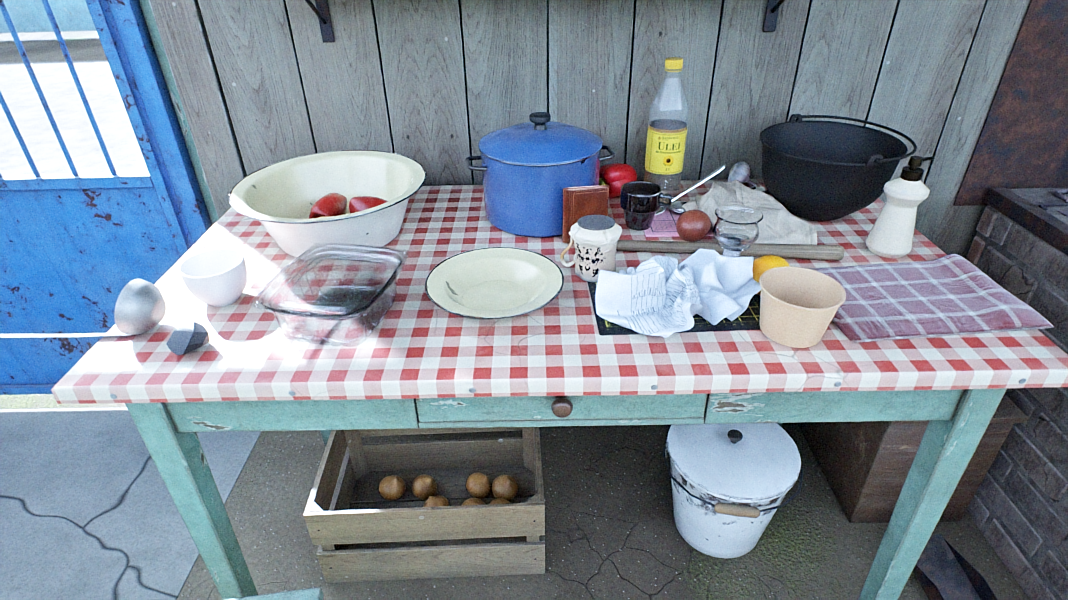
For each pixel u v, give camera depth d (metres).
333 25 1.249
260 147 1.387
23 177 1.539
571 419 0.942
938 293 0.976
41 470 1.709
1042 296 1.280
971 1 1.223
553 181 1.119
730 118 1.350
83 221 1.606
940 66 1.290
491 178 1.165
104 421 1.870
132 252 1.655
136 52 1.383
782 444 1.372
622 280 0.927
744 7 1.231
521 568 1.393
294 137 1.374
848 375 0.827
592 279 1.035
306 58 1.284
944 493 1.015
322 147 1.386
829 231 1.181
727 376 0.830
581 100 1.330
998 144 1.375
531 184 1.122
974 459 1.383
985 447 1.362
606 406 0.926
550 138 1.144
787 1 1.225
